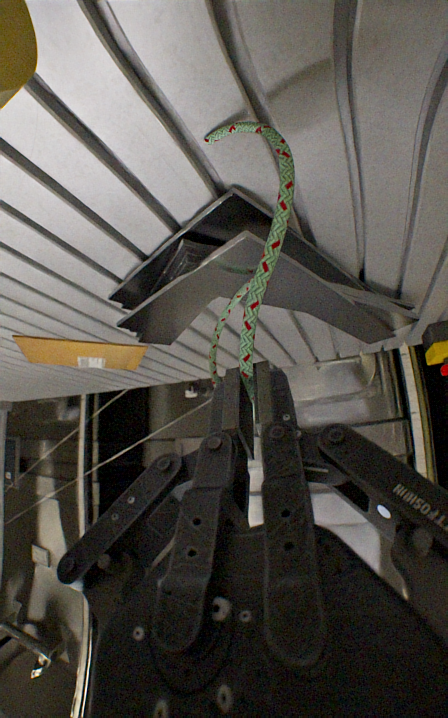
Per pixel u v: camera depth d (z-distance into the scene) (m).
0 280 0.270
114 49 0.103
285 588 0.053
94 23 0.093
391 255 0.256
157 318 0.296
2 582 1.207
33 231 0.211
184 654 0.051
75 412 1.250
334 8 0.098
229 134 0.137
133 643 0.058
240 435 0.111
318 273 0.272
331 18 0.093
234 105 0.129
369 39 0.099
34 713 1.733
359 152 0.154
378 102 0.121
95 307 0.344
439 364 1.114
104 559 0.079
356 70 0.108
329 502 0.727
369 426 0.740
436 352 0.407
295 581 0.054
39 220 0.200
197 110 0.132
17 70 0.067
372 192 0.184
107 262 0.261
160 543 0.098
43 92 0.118
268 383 0.120
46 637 1.003
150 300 0.263
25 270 0.260
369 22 0.095
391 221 0.211
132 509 0.092
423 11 0.094
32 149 0.142
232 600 0.061
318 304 0.277
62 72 0.106
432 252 0.246
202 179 0.180
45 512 1.189
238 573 0.066
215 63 0.108
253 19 0.093
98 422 1.247
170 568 0.067
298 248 0.235
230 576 0.066
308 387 0.800
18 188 0.167
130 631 0.060
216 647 0.053
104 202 0.192
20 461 1.355
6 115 0.120
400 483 0.068
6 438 1.404
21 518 1.255
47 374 0.642
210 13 0.091
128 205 0.197
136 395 1.508
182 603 0.057
